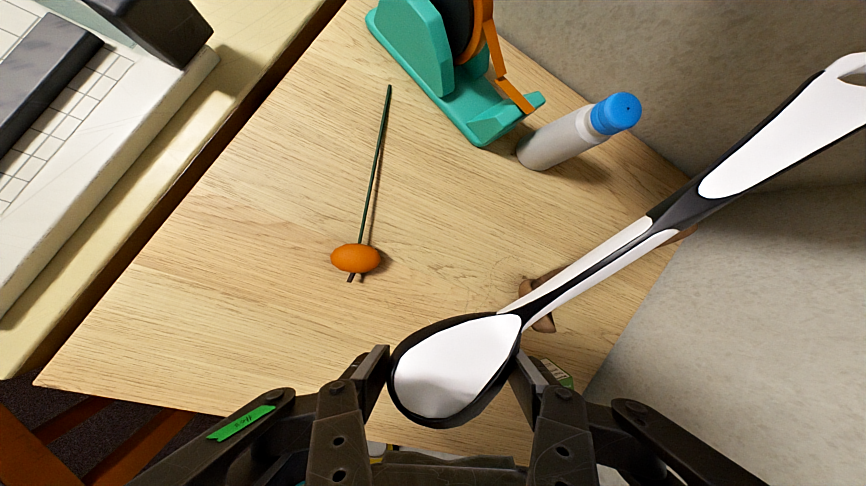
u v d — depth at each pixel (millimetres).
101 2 137
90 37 168
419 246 270
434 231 272
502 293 302
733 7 180
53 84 167
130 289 211
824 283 248
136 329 215
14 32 165
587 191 317
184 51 180
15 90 160
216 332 230
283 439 70
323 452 50
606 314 348
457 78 248
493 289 298
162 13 156
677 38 211
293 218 236
